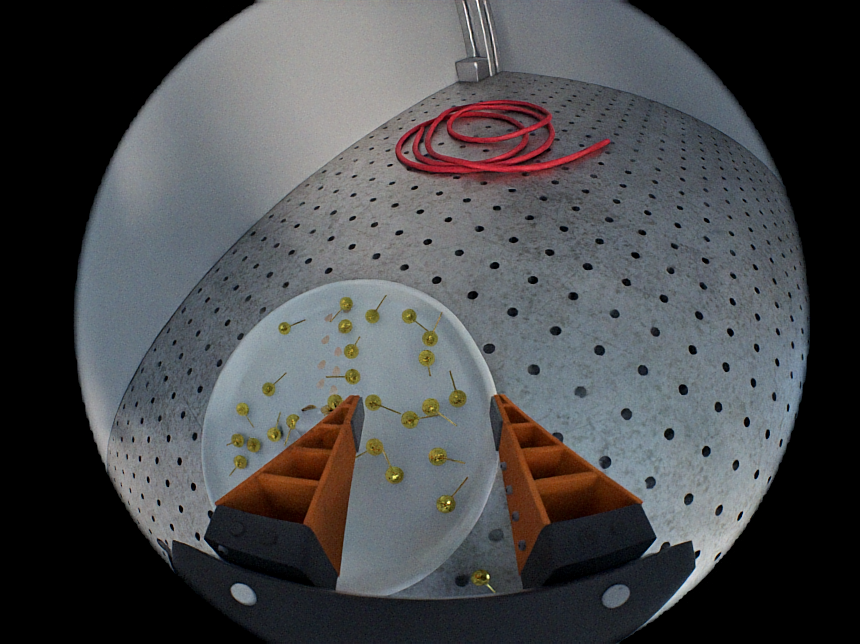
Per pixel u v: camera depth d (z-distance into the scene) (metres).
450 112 0.340
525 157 0.261
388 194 0.270
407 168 0.291
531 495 0.073
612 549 0.053
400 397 0.159
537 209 0.226
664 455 0.122
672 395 0.136
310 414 0.153
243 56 0.186
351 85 0.307
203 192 0.233
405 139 0.326
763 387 0.118
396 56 0.330
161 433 0.176
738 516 0.086
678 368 0.143
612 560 0.054
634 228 0.201
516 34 0.377
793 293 0.137
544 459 0.092
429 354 0.161
